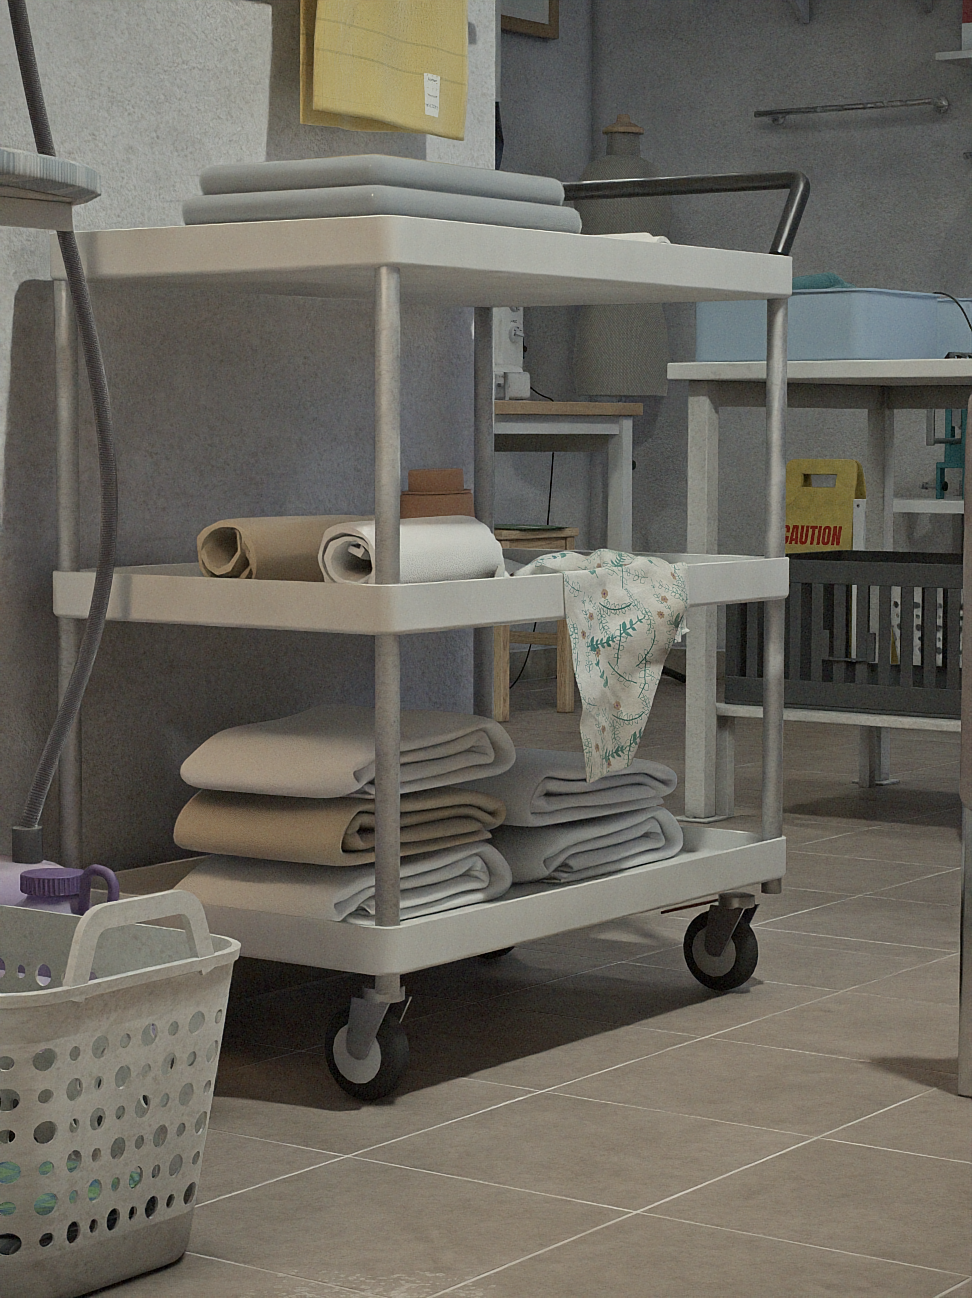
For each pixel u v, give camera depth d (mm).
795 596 4897
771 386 3377
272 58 3350
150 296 3197
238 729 3065
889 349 4758
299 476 3427
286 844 2931
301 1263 2311
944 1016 3295
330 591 2803
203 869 3053
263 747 2994
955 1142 2710
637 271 3092
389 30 3379
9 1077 2123
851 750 6049
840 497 7193
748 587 3320
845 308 4698
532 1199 2506
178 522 3253
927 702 4760
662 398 7789
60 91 3065
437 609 2822
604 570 3066
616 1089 2925
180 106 3223
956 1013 3312
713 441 4894
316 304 3438
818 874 4351
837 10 7401
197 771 2996
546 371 7746
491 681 3664
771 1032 3205
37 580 3072
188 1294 2227
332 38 3291
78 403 3021
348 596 2790
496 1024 3244
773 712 3405
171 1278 2269
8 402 3024
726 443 7679
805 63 7466
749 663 4959
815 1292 2237
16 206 2268
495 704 6615
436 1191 2531
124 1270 2245
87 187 2265
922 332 4853
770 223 7557
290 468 3413
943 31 7228
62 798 3045
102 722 3166
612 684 3076
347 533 2926
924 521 7345
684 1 7670
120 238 2937
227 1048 3114
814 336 4735
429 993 3422
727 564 3278
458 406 3685
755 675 4954
